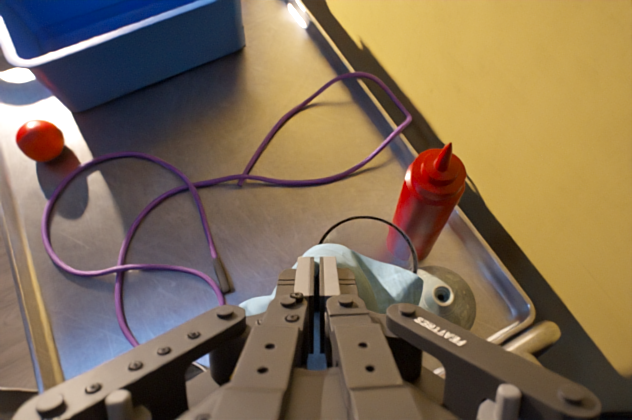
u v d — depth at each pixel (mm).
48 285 511
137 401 100
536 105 417
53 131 566
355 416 79
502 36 416
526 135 448
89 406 90
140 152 588
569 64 362
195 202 561
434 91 565
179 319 494
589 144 380
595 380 526
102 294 506
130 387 98
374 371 95
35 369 442
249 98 639
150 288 510
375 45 653
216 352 124
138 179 576
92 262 524
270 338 106
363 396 83
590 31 331
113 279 515
